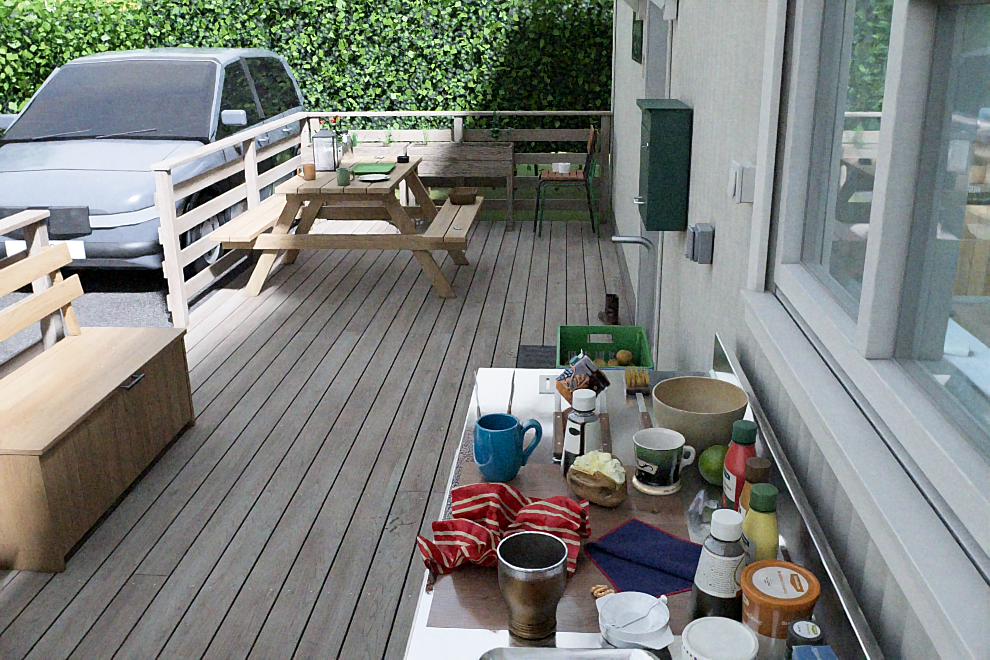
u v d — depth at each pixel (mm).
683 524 1496
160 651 2523
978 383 1292
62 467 2891
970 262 5423
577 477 1557
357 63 8774
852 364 1304
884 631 1121
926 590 874
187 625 2630
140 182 5597
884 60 1659
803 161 1681
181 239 5839
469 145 7585
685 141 2924
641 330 3109
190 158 5226
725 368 1972
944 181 1165
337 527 3149
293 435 3855
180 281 5165
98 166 5764
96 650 2520
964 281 5464
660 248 3701
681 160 2945
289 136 7423
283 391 4316
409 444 3765
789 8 1661
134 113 6314
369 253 6862
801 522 1326
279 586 2818
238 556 2978
